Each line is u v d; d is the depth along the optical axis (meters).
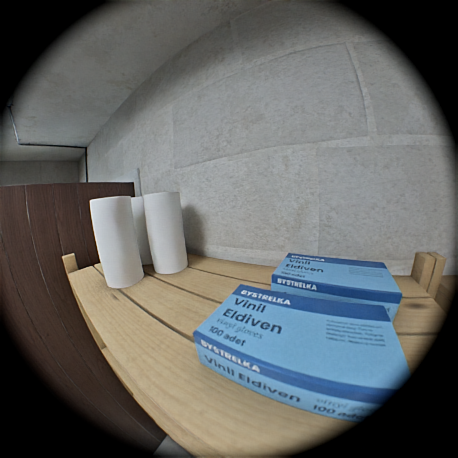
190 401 0.106
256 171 0.413
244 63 0.363
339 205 0.316
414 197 0.216
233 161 0.444
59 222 0.420
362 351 0.088
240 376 0.121
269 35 0.302
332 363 0.089
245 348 0.124
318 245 0.356
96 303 0.265
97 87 0.556
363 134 0.258
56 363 0.306
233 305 0.193
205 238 0.545
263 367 0.103
